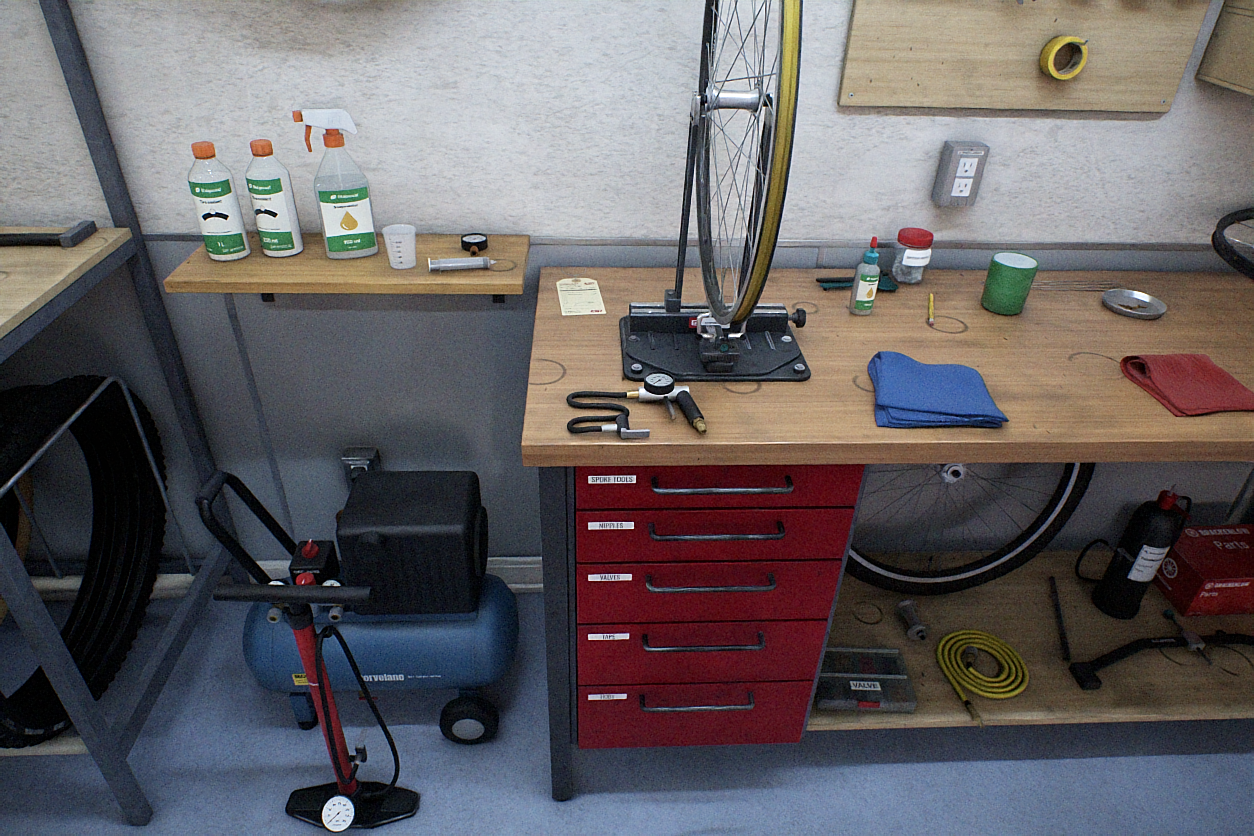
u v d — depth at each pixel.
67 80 1.372
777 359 1.296
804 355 1.339
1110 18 1.424
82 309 1.638
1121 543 1.819
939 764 1.730
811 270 1.644
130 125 1.450
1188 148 1.578
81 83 1.376
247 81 1.420
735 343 1.270
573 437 1.119
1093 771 1.728
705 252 1.377
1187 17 1.430
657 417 1.168
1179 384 1.285
